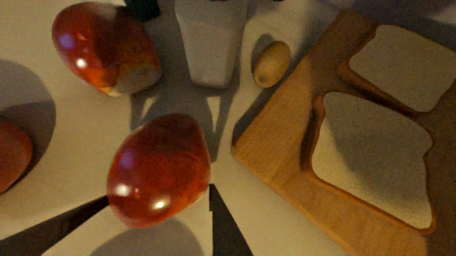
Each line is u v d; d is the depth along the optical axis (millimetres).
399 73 185
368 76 179
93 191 132
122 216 93
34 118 147
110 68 128
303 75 185
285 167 142
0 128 123
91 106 156
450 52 203
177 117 124
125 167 96
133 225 94
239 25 110
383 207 129
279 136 152
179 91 176
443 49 204
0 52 163
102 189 134
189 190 99
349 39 217
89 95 160
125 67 134
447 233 142
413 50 200
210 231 133
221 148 160
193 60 142
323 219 131
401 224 127
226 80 167
